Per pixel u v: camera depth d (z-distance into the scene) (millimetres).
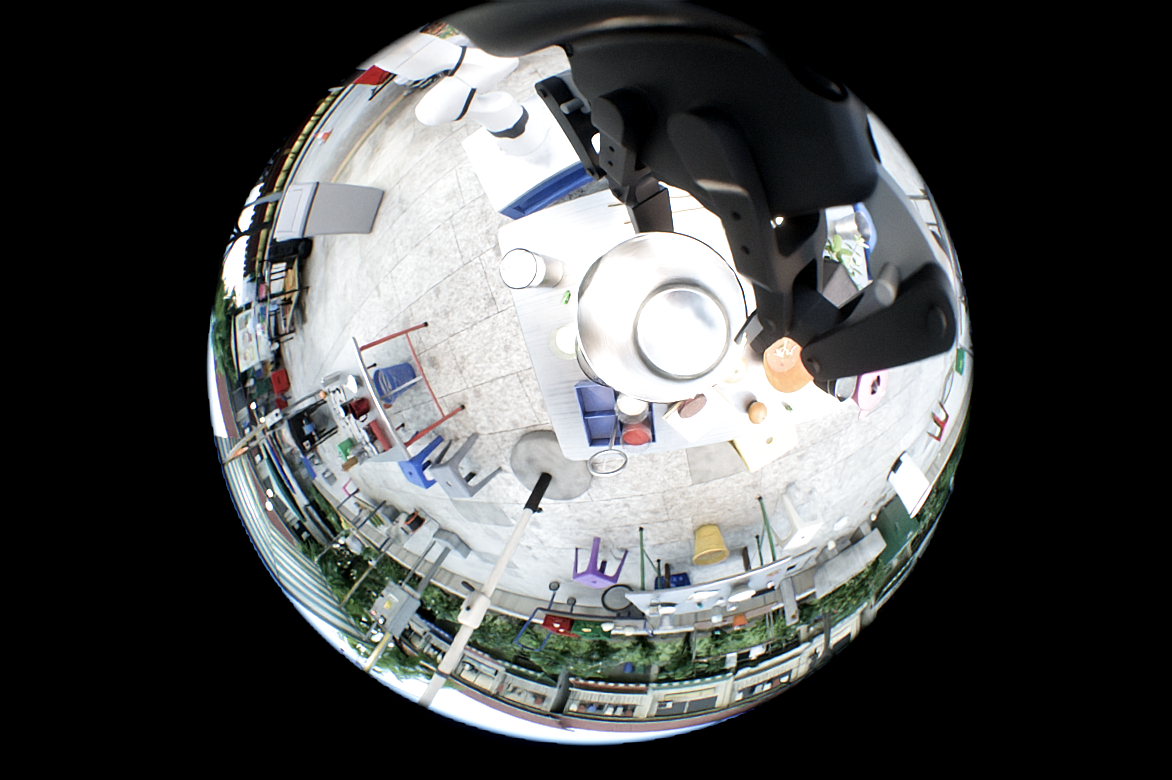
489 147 532
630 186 77
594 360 119
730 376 421
